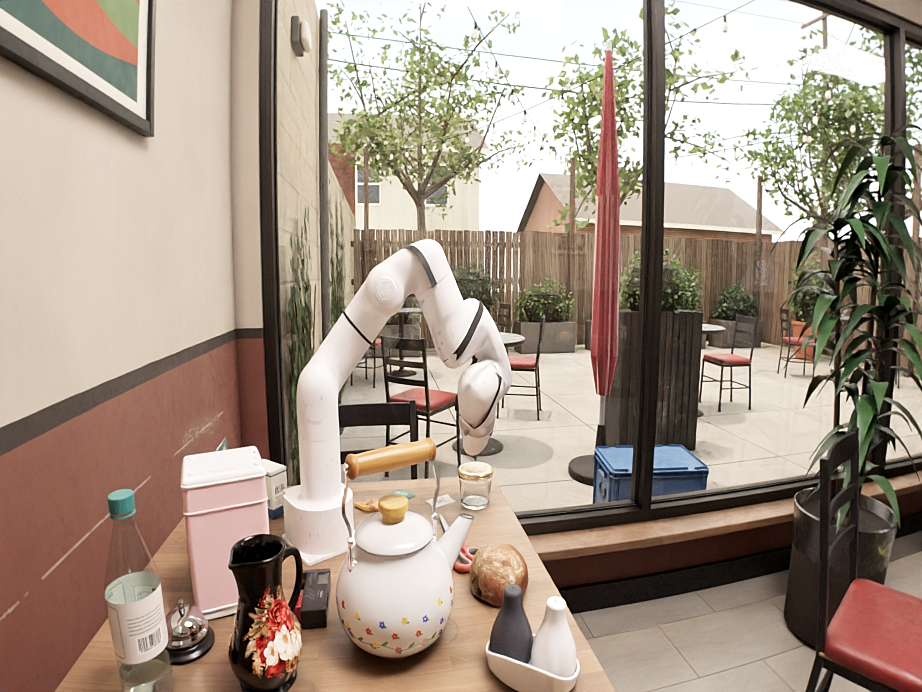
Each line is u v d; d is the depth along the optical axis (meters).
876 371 1.601
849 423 1.595
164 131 1.097
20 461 0.591
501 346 0.969
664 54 1.909
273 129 1.722
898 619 1.080
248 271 1.711
